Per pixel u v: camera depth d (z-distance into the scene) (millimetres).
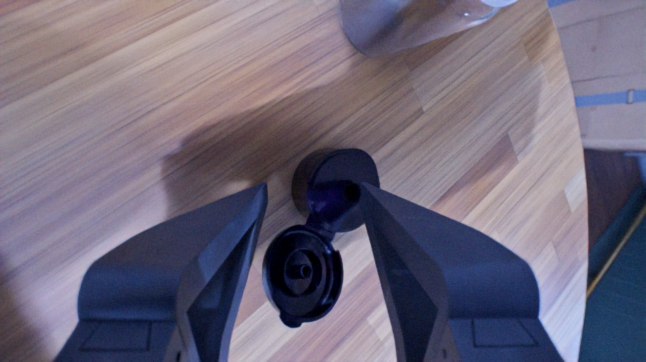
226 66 139
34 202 114
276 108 150
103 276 69
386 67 175
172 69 131
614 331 1833
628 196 2490
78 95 118
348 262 172
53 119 115
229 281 111
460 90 199
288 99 152
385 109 176
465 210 207
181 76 132
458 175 202
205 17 135
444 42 191
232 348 148
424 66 186
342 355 174
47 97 114
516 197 228
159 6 127
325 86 160
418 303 107
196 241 84
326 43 159
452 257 77
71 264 120
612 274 2096
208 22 135
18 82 110
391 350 188
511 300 71
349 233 171
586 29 1539
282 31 149
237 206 111
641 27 1364
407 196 186
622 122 1405
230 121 142
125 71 124
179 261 74
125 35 123
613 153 2354
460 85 199
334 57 161
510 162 223
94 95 120
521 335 68
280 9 148
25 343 115
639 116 1357
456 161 201
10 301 113
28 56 111
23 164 112
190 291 75
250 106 145
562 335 265
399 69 178
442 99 193
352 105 167
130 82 125
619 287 2011
